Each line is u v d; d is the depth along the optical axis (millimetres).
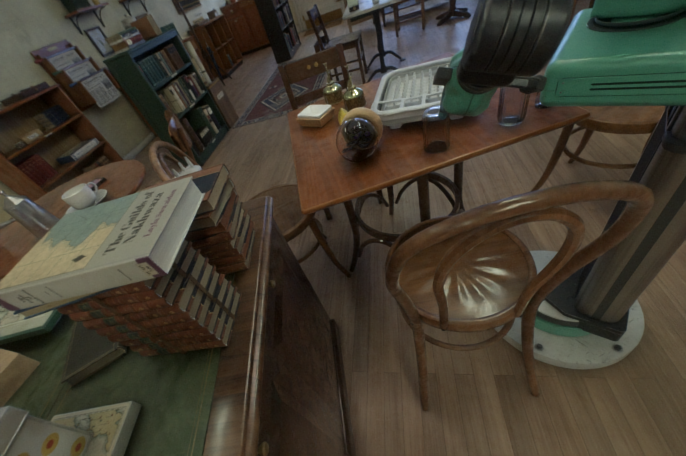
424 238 410
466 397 993
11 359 569
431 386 1047
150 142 4300
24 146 2667
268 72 5189
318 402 778
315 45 3169
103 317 436
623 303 811
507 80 339
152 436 428
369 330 1263
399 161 783
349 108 1101
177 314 429
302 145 1025
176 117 1536
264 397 499
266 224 722
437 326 753
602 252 522
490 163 1782
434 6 4968
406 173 737
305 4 6695
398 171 753
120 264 315
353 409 1069
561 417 888
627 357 941
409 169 745
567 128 1227
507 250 823
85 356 547
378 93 963
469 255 848
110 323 438
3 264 1033
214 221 518
